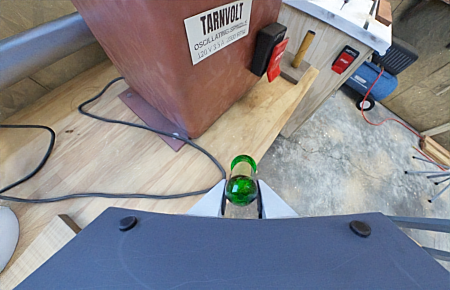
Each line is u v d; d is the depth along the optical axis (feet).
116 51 0.648
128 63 0.663
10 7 0.648
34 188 0.722
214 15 0.431
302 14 1.615
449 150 4.579
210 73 0.636
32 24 0.756
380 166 4.002
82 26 0.795
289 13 1.696
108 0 0.350
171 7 0.315
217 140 1.018
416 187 3.834
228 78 0.798
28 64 0.685
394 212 3.404
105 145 0.904
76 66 1.107
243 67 0.858
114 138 0.933
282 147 3.863
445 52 3.146
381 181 3.778
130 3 0.304
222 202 0.296
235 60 0.734
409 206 3.527
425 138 4.449
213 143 1.005
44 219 0.666
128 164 0.873
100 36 0.639
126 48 0.536
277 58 0.842
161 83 0.573
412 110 4.675
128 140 0.941
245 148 1.016
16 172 0.741
